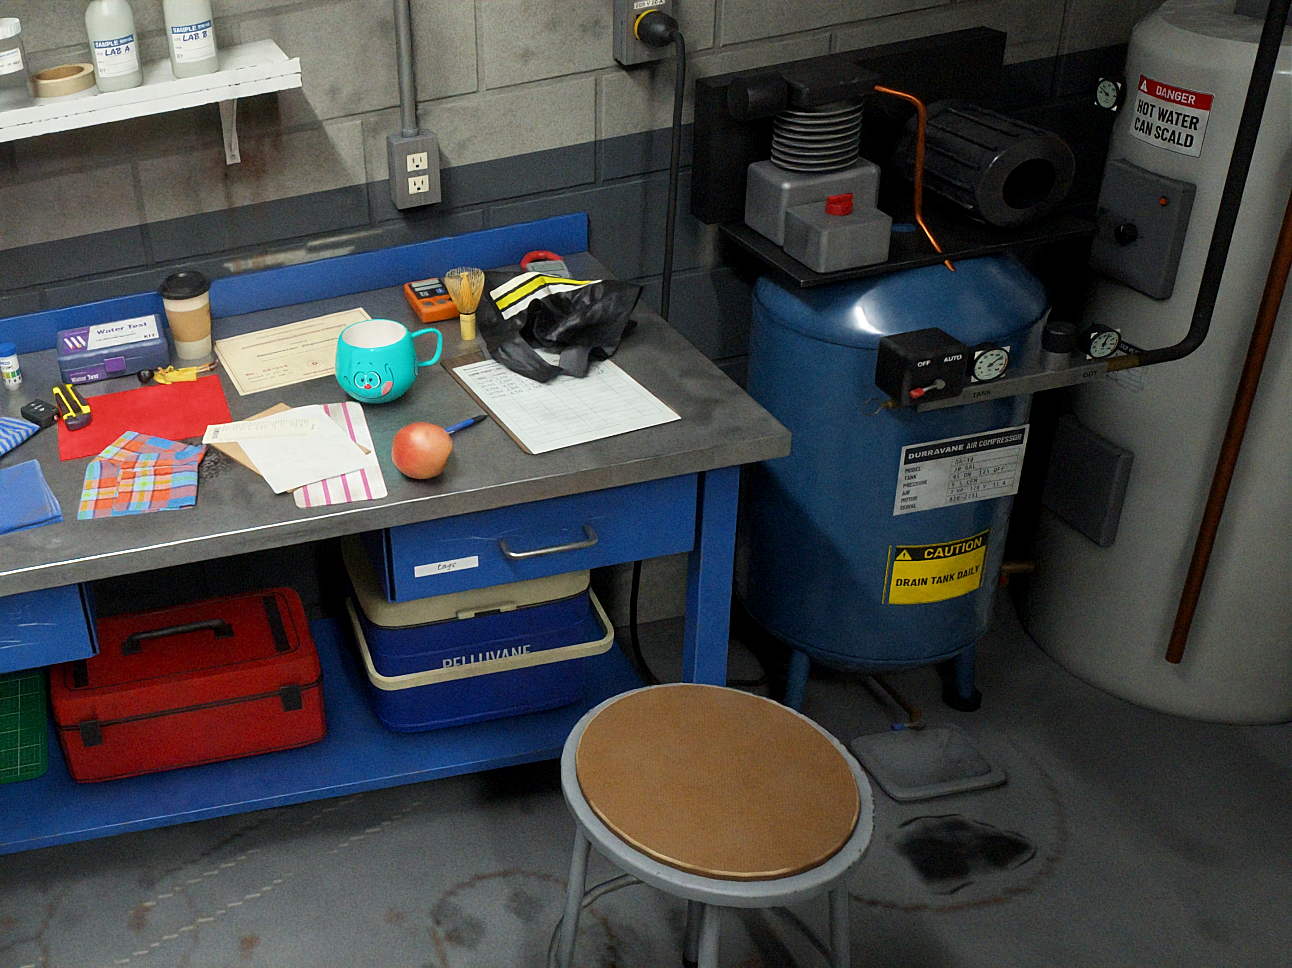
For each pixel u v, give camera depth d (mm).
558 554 1784
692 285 2357
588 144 2219
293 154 2193
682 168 2251
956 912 2007
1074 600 2331
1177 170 1940
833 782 1525
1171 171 1950
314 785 2198
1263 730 2210
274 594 2352
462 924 2140
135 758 2254
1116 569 2231
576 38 2133
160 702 2199
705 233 2311
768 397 2142
